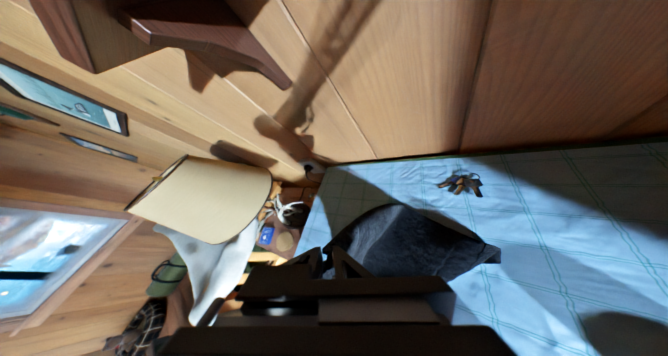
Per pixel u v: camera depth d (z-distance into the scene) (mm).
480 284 196
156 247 1809
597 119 208
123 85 372
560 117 217
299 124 366
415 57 186
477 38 158
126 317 1600
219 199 325
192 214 307
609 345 137
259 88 287
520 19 140
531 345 155
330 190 449
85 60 132
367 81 228
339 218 372
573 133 235
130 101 438
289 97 292
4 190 1183
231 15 178
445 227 237
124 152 1251
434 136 306
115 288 1558
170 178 288
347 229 153
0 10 249
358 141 380
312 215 425
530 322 163
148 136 710
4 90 563
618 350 134
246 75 265
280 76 234
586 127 222
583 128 225
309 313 60
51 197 1328
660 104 178
